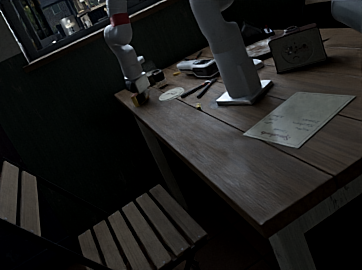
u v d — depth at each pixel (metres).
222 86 1.112
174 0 1.678
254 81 0.927
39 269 1.854
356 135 0.602
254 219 0.522
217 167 0.693
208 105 1.014
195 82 1.271
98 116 1.688
